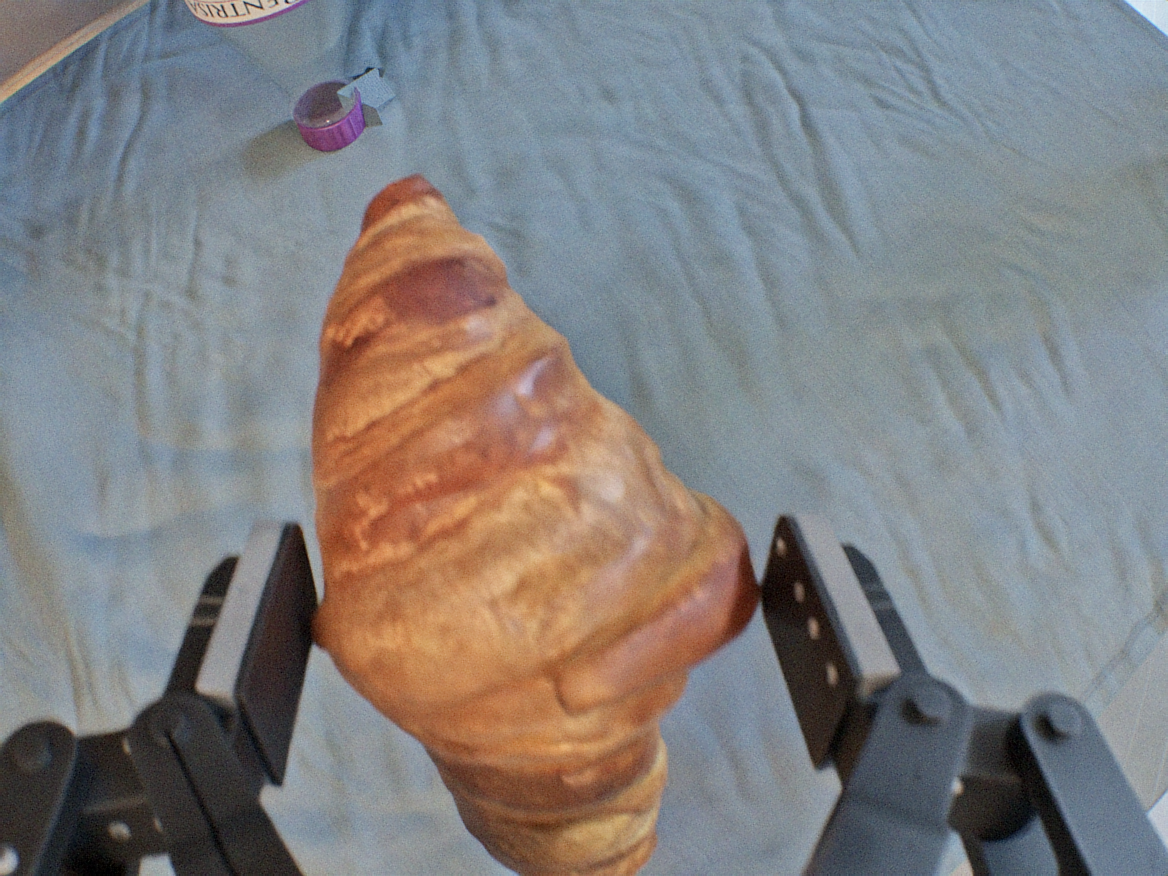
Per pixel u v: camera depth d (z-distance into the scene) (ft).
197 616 0.342
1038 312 0.967
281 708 0.343
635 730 0.395
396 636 0.358
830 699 0.337
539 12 1.147
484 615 0.353
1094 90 1.104
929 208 1.019
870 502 0.891
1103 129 1.076
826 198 1.024
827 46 1.118
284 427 0.937
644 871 0.772
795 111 1.073
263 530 0.379
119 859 0.267
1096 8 1.176
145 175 1.075
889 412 0.927
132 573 0.880
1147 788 0.768
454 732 0.377
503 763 0.395
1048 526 0.876
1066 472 0.897
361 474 0.374
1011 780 0.277
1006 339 0.955
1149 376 0.936
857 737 0.317
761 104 1.077
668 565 0.389
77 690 0.830
